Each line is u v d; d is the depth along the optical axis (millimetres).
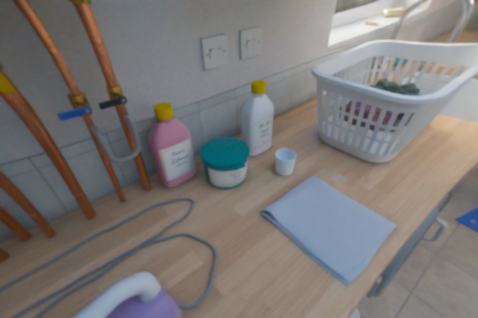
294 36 963
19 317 519
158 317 429
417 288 1449
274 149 909
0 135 550
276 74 982
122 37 596
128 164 744
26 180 603
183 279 548
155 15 620
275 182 776
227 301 513
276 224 647
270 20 854
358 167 827
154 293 438
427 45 972
